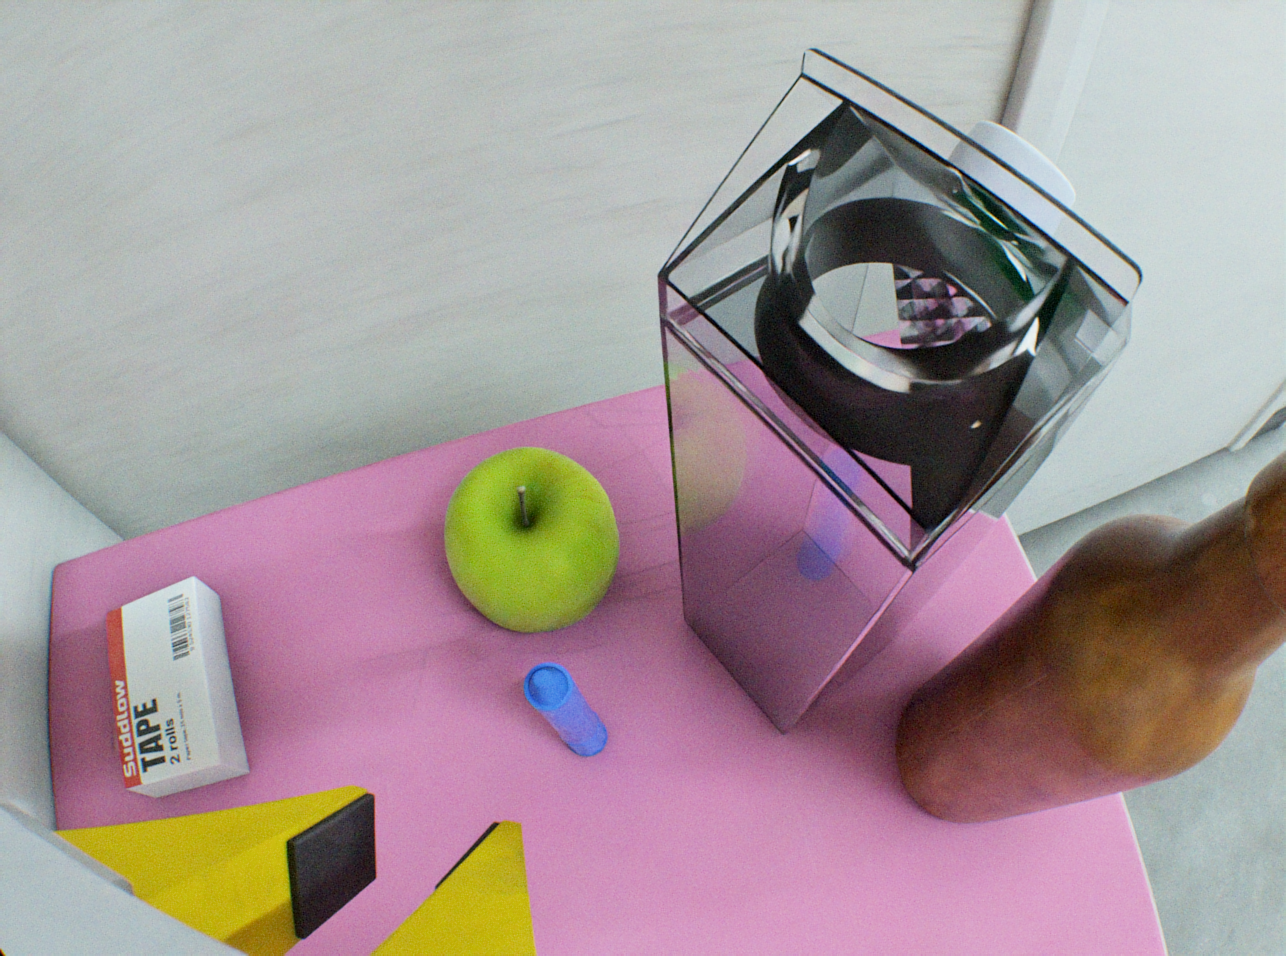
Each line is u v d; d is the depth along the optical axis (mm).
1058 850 265
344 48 238
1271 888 760
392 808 288
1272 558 99
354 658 323
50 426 332
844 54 308
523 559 274
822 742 300
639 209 366
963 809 244
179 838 79
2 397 295
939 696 247
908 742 275
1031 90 330
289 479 464
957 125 363
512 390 462
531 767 298
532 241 364
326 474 473
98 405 339
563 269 387
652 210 369
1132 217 475
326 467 467
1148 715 136
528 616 286
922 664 315
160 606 306
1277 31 304
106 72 192
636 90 302
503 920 83
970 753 213
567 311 416
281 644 326
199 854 77
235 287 318
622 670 320
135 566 347
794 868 273
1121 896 248
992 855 268
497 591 278
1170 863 833
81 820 268
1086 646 150
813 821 283
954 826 277
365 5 224
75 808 271
